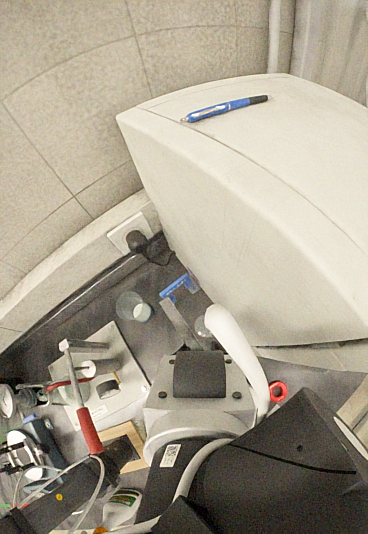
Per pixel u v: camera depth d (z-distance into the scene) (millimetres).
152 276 537
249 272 165
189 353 133
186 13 118
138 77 190
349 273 76
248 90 186
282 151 118
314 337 121
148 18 112
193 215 202
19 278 327
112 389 336
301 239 88
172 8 106
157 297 510
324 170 106
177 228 308
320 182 102
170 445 76
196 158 126
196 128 147
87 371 334
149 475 62
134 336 475
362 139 121
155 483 54
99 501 273
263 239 115
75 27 86
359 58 253
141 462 327
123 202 357
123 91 198
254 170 112
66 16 67
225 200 125
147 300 511
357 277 74
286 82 205
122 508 215
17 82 104
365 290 71
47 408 412
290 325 149
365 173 101
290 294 122
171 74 207
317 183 102
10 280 312
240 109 157
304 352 151
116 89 190
